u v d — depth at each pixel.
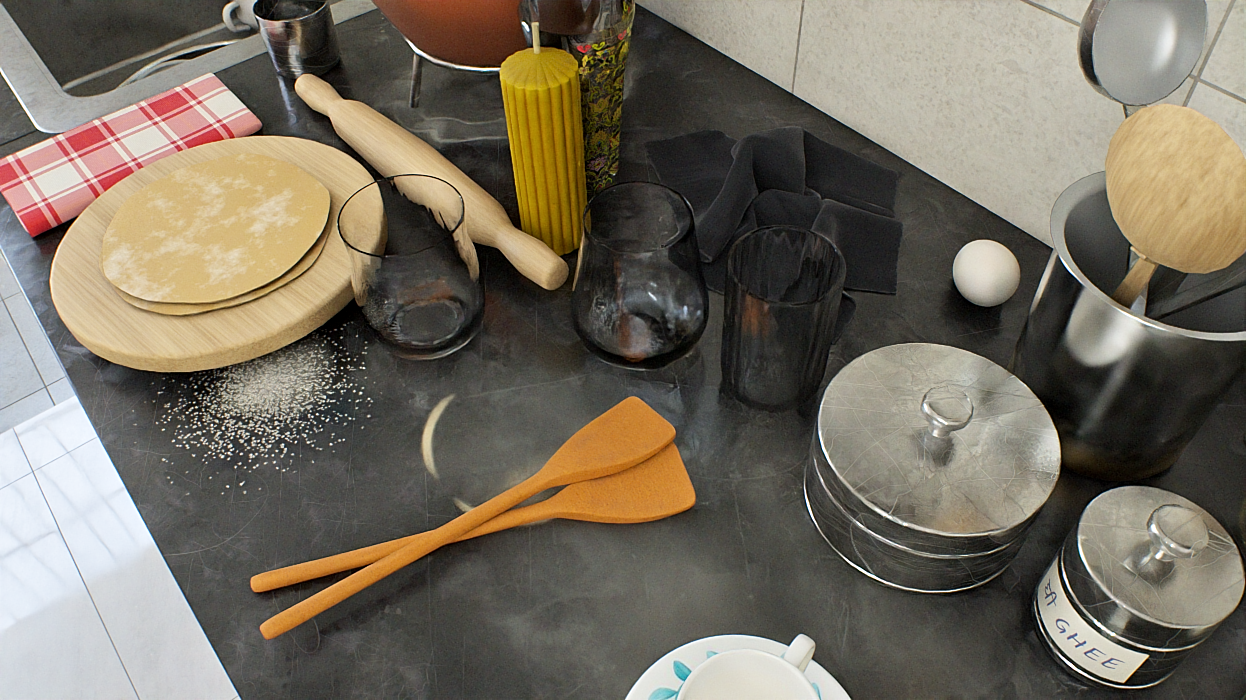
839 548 0.505
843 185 0.709
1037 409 0.496
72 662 1.366
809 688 0.400
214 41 1.274
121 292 0.611
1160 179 0.337
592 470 0.536
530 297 0.653
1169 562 0.422
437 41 0.722
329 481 0.557
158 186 0.679
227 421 0.588
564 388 0.599
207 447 0.575
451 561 0.519
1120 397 0.488
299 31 0.806
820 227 0.637
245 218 0.652
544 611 0.498
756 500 0.540
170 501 0.550
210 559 0.524
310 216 0.649
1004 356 0.607
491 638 0.489
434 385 0.603
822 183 0.711
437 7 0.681
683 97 0.809
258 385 0.607
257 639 0.491
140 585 1.448
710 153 0.751
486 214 0.652
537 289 0.658
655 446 0.545
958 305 0.638
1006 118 0.649
